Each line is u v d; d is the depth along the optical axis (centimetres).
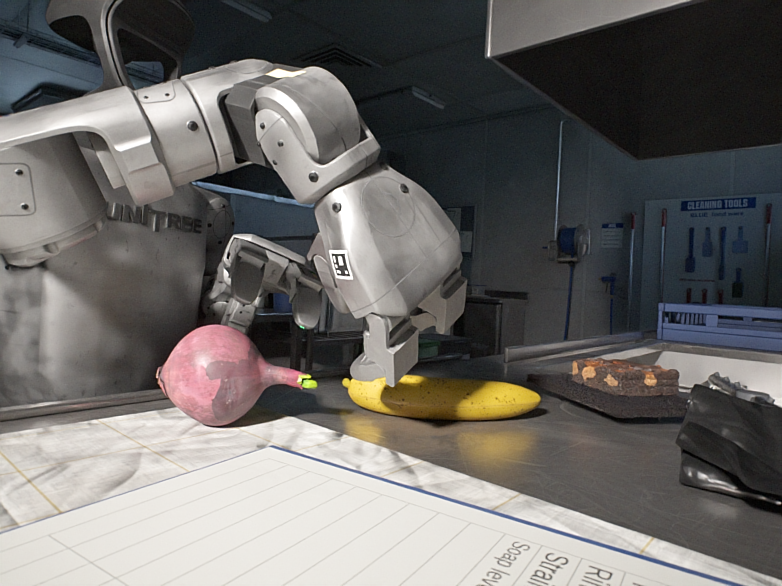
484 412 42.2
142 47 56.2
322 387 53.7
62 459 29.8
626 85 128.2
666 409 44.5
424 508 24.6
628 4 66.8
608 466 33.8
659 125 133.8
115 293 48.8
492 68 474.6
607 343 112.1
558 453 35.9
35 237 28.0
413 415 42.3
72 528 21.0
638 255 493.2
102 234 47.4
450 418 42.2
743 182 440.6
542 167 560.8
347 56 462.7
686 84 130.1
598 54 113.6
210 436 35.3
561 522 25.0
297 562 19.4
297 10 389.5
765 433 32.3
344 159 29.0
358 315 31.1
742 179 441.2
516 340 547.1
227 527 21.8
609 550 21.5
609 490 29.7
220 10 378.1
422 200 32.2
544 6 74.4
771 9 119.2
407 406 41.9
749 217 435.8
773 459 30.8
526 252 569.0
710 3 127.4
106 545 19.8
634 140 134.3
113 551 19.5
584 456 35.6
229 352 35.9
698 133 127.9
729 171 447.6
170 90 29.7
